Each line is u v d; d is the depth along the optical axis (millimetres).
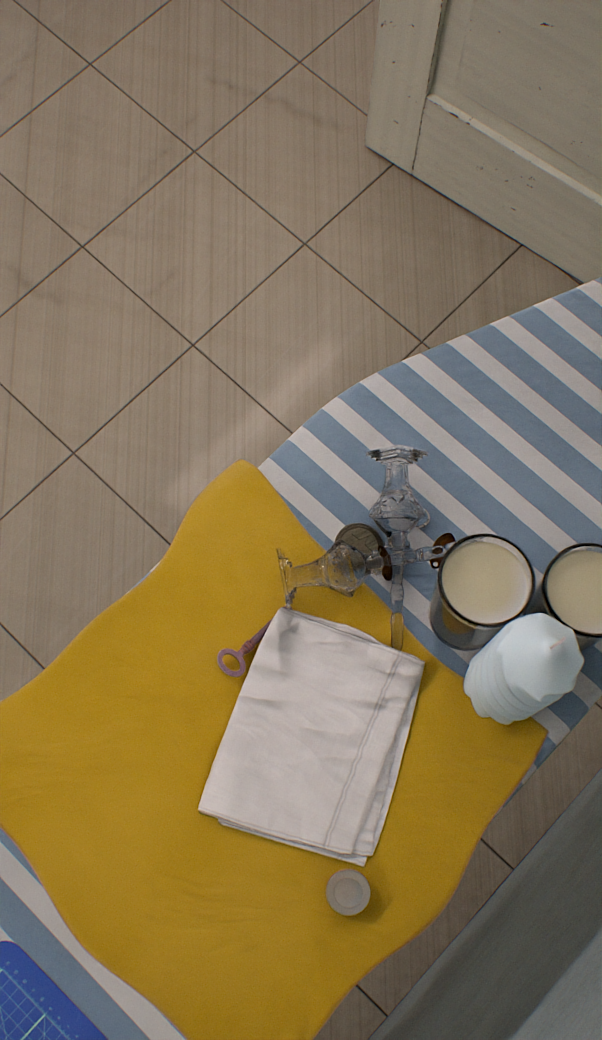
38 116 2222
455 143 2017
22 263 2119
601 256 2012
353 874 903
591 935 1073
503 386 1060
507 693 869
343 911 894
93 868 920
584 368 1066
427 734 957
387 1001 1726
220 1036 882
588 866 1329
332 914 911
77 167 2186
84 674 970
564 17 1638
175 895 915
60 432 2013
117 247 2132
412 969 1740
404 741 952
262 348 2069
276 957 900
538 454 1039
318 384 2048
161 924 908
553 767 1838
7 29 2286
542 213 2020
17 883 917
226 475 1033
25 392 2036
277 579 998
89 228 2144
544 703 875
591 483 1030
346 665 966
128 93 2241
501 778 946
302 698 957
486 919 1645
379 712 954
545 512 1021
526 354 1070
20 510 1966
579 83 1723
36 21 2293
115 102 2234
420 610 991
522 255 2135
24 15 2297
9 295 2098
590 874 1286
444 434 1044
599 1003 891
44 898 914
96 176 2180
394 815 936
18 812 933
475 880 1782
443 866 923
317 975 897
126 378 2047
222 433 2015
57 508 1968
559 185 1930
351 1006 1723
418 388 1058
